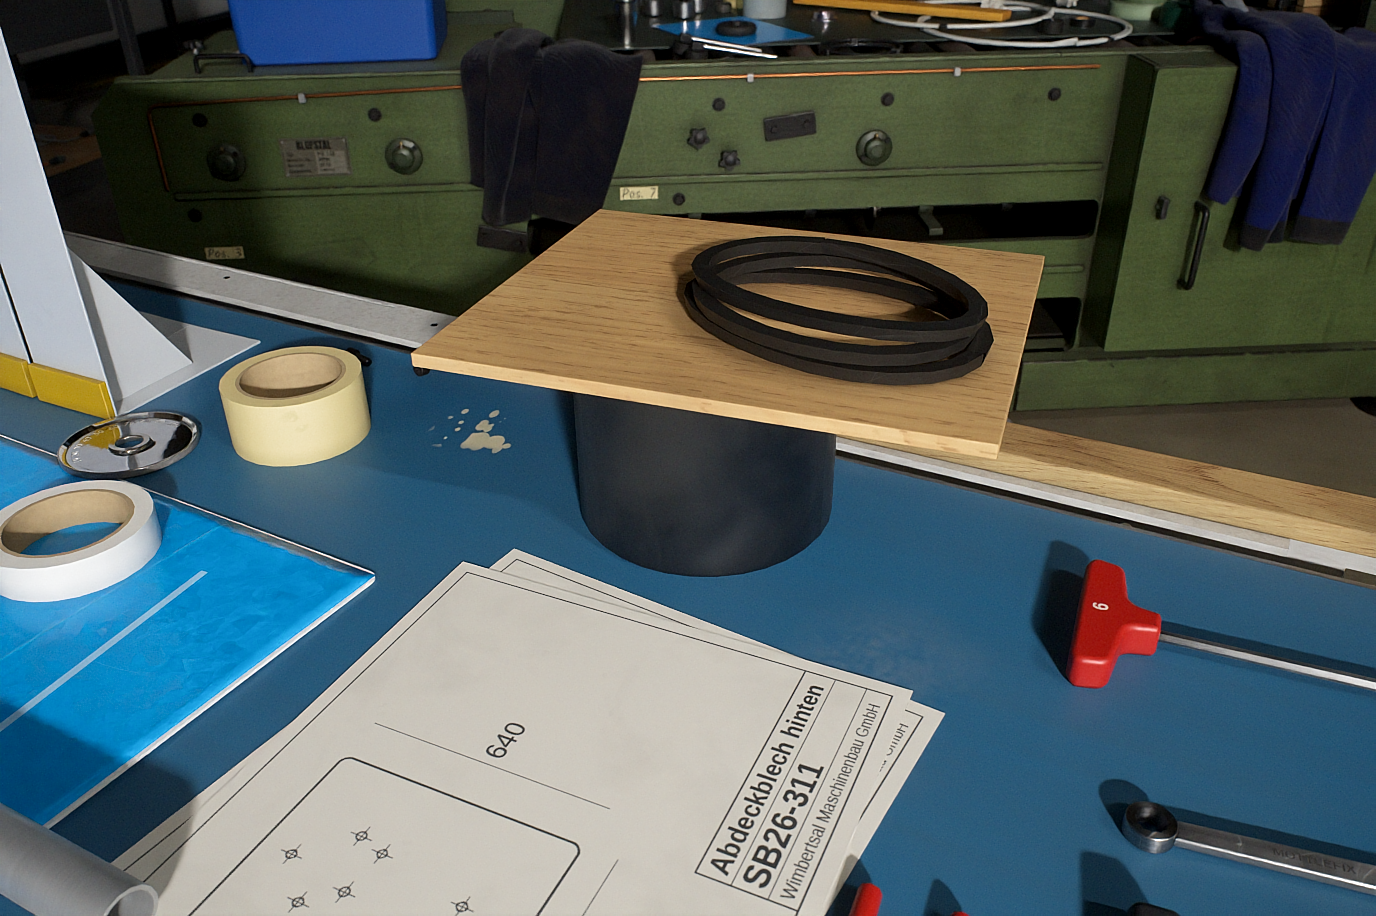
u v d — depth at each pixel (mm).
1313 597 687
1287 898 503
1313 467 2409
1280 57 2040
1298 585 698
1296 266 2271
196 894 512
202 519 777
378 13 2221
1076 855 525
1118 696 615
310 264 2299
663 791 560
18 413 922
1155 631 632
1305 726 594
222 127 2153
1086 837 533
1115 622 636
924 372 613
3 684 631
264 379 889
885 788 561
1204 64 2075
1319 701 610
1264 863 512
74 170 4512
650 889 510
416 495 804
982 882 512
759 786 562
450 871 521
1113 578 671
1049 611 680
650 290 745
